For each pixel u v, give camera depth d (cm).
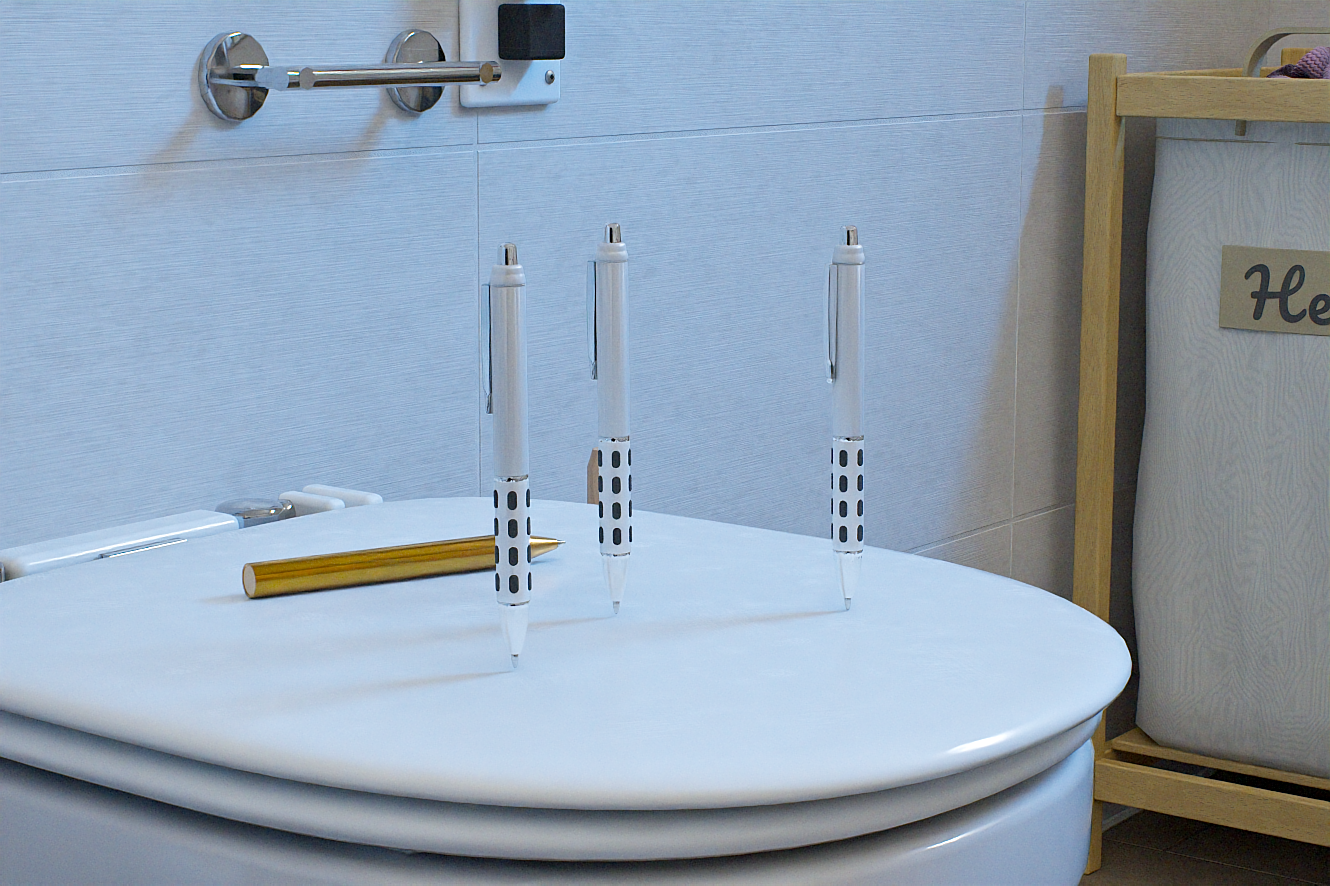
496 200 144.5
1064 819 88.8
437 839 77.8
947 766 80.0
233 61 126.9
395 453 140.0
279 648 89.5
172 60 124.7
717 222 161.4
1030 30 189.9
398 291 138.9
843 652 89.7
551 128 147.7
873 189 175.2
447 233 141.6
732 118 161.5
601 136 151.5
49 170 119.5
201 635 91.2
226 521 113.4
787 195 167.2
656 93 155.1
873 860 80.7
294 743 79.7
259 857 81.1
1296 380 188.5
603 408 92.6
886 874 80.8
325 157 133.6
